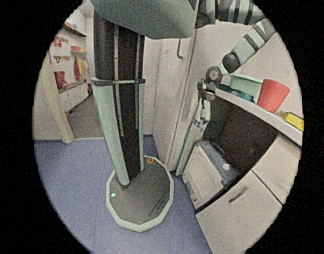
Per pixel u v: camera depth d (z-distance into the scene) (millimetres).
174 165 878
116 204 409
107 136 302
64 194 450
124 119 329
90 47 2232
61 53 1180
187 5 126
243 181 265
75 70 1742
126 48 226
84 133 1080
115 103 270
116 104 276
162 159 870
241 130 634
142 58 294
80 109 1585
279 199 139
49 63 466
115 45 193
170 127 636
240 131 642
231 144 725
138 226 351
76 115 1377
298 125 127
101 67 199
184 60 416
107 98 242
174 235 474
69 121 1186
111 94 248
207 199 500
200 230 508
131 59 259
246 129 592
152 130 1308
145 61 826
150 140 1293
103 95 230
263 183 200
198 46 385
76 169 661
